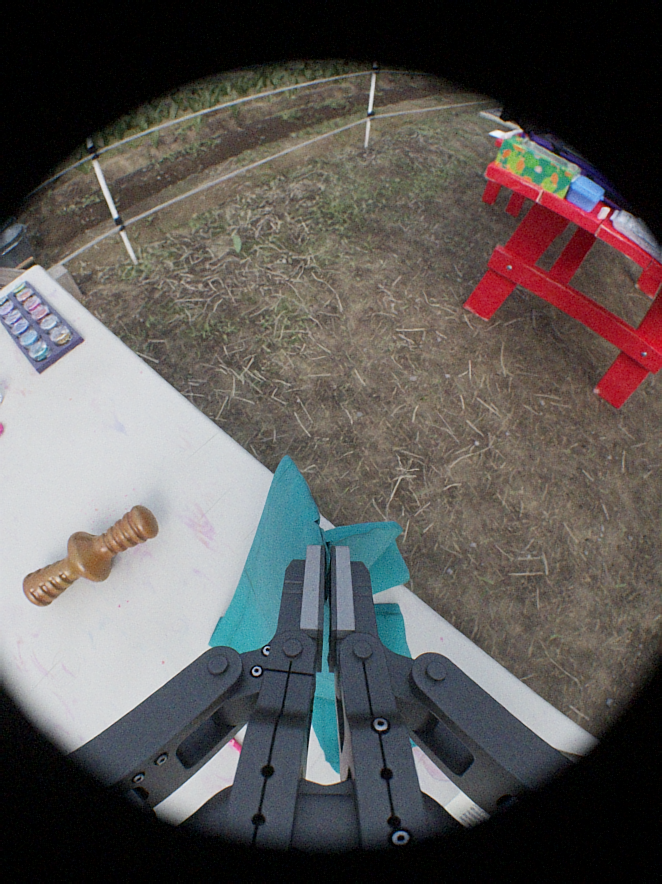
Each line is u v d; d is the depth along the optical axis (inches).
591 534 46.64
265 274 67.09
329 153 92.00
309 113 102.14
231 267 67.82
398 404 54.83
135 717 2.68
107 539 14.06
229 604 14.92
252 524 16.49
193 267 67.64
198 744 3.14
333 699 12.57
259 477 17.53
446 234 76.15
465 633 40.82
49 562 15.21
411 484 49.04
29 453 17.58
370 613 4.06
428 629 14.76
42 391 19.35
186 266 67.76
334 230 74.60
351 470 49.62
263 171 83.76
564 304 50.20
